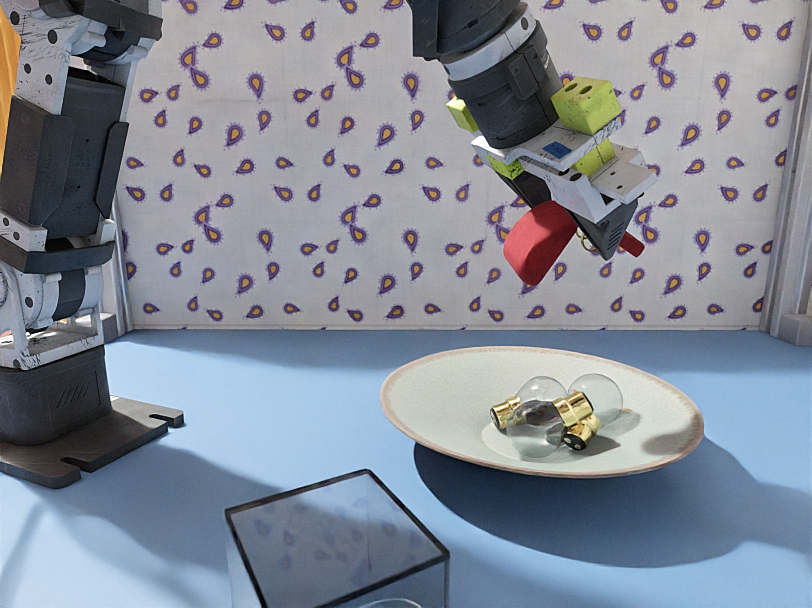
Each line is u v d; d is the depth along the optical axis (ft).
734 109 2.451
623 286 2.643
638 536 1.145
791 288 2.509
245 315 2.687
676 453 1.171
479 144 1.196
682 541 1.129
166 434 1.599
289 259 2.621
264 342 2.490
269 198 2.553
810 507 1.246
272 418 1.705
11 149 1.267
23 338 1.404
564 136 1.007
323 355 2.308
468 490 1.313
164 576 1.030
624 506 1.249
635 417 1.488
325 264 2.626
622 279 2.635
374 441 1.557
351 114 2.464
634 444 1.343
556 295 2.656
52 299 1.419
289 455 1.478
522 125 1.057
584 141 0.955
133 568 1.051
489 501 1.269
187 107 2.460
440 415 1.539
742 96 2.437
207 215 2.573
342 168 2.520
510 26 0.964
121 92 1.360
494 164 1.187
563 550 1.102
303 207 2.562
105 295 2.537
